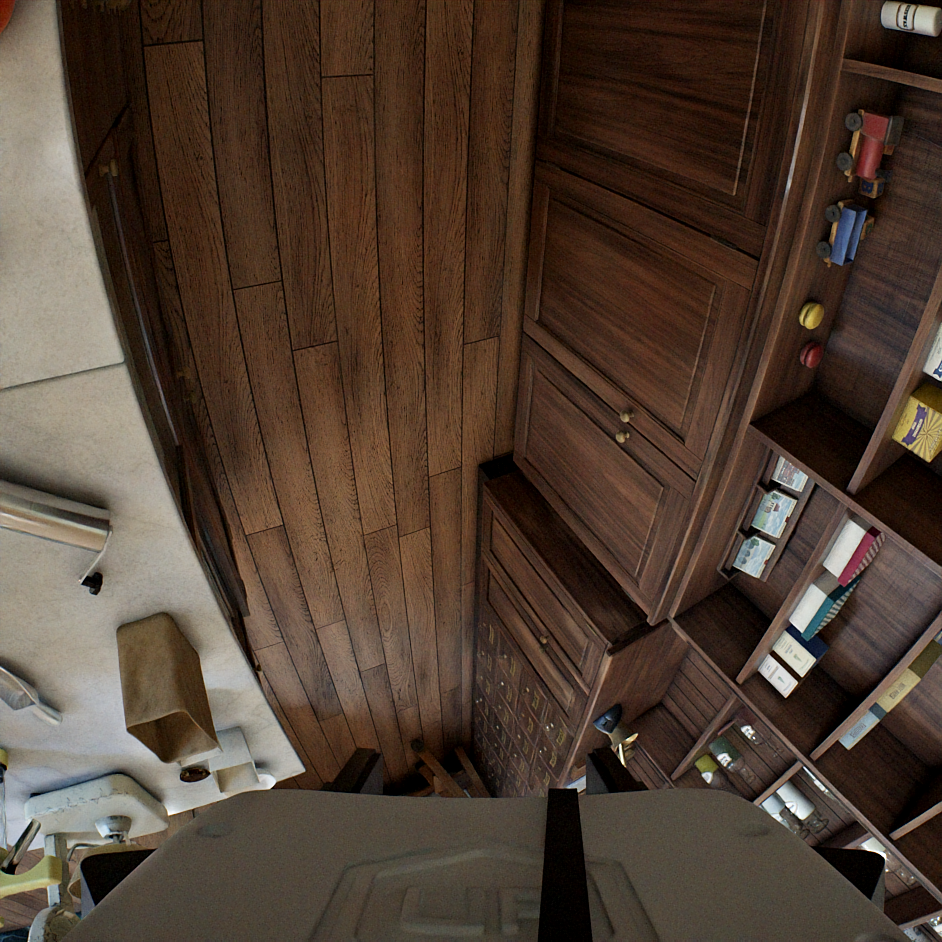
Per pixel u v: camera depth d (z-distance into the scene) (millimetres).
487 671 2581
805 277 1039
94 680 623
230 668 745
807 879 50
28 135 378
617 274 1400
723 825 69
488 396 2043
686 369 1251
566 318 1631
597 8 1255
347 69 1329
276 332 1529
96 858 69
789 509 1314
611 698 1665
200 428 1521
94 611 584
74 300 451
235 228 1354
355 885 53
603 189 1379
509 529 1963
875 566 1170
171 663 578
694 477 1281
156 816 748
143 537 584
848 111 897
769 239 981
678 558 1361
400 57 1382
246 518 1730
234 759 752
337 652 2264
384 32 1333
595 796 84
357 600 2174
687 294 1208
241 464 1640
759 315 1041
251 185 1331
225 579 1217
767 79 922
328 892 50
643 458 1437
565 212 1537
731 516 1363
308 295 1535
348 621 2205
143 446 543
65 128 393
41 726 602
